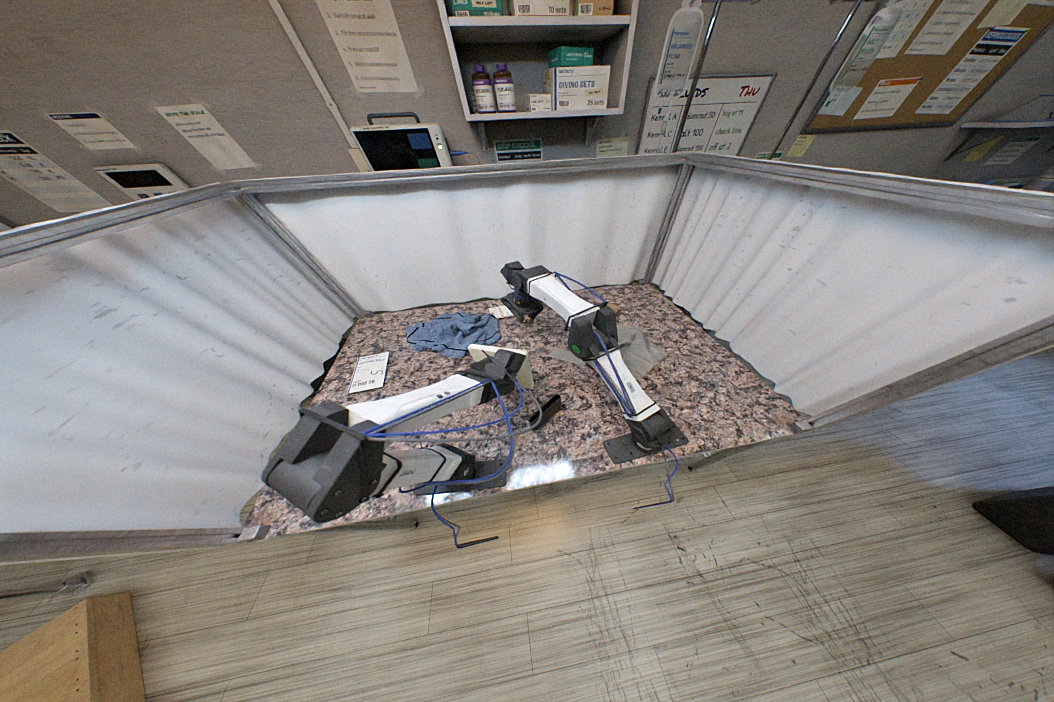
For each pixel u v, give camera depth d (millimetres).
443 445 504
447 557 1002
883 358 507
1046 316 344
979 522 1027
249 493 567
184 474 468
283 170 1073
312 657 823
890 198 420
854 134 1315
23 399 348
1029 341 334
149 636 870
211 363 568
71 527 351
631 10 735
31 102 833
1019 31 1073
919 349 454
